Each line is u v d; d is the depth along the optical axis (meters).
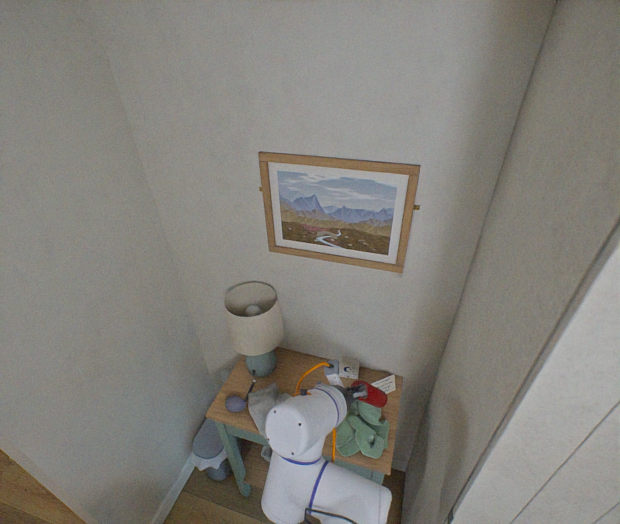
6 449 1.012
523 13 0.690
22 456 1.006
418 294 1.164
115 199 1.117
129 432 1.368
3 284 0.850
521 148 0.704
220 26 0.868
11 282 0.866
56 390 1.034
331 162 0.969
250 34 0.858
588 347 0.401
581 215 0.402
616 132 0.362
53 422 1.044
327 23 0.796
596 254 0.358
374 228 1.061
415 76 0.804
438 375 1.291
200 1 0.850
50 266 0.951
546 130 0.575
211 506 1.741
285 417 0.640
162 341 1.468
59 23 0.877
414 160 0.915
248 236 1.243
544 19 0.686
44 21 0.845
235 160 1.078
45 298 0.953
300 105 0.921
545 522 0.643
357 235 1.094
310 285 1.290
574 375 0.430
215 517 1.702
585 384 0.433
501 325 0.629
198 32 0.892
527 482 0.589
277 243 1.212
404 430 1.654
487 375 0.661
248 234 1.238
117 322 1.212
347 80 0.852
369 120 0.890
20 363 0.921
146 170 1.209
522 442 0.533
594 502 0.564
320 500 0.644
